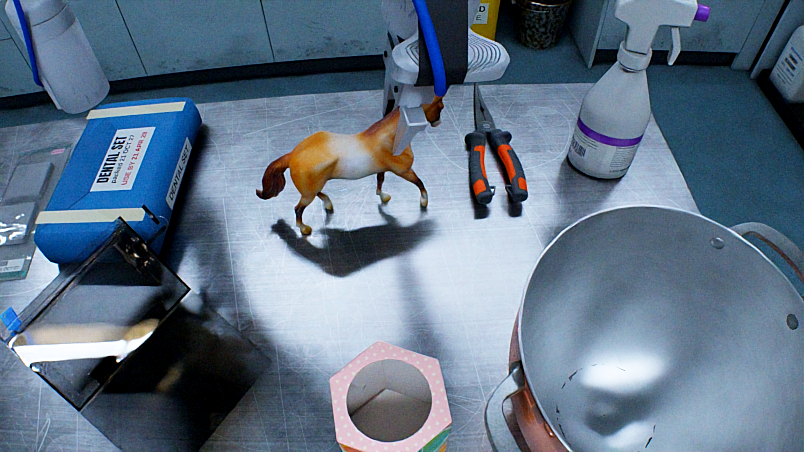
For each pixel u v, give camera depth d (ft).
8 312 1.880
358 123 2.432
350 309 1.858
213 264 1.997
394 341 1.777
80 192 1.996
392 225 2.071
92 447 1.567
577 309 1.547
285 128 2.438
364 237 2.043
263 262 1.993
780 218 5.541
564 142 2.305
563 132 2.344
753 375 1.243
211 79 7.478
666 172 2.176
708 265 1.330
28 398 1.670
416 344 1.766
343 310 1.857
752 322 1.256
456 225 2.057
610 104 1.881
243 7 6.394
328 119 2.459
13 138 2.547
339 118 2.460
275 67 7.377
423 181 2.200
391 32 1.343
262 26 6.641
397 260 1.973
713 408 1.338
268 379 1.710
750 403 1.224
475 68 1.220
